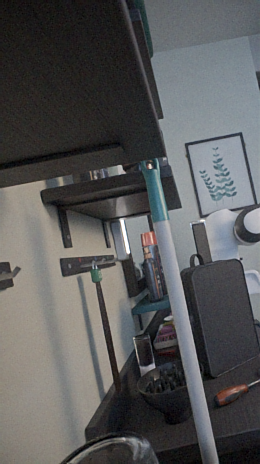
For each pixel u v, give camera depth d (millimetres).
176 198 664
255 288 840
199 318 648
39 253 424
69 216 560
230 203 2164
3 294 330
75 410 434
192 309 670
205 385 628
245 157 2167
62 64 170
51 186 508
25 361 344
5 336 319
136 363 743
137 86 207
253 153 2192
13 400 311
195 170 2164
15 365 326
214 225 855
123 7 142
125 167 520
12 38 145
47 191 462
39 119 223
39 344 379
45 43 153
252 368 664
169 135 2177
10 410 304
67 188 463
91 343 541
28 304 373
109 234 809
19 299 357
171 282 403
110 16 144
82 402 461
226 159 2174
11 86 180
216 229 851
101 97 211
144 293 1122
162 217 404
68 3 133
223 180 2168
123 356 712
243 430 455
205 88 2198
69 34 150
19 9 131
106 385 570
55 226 493
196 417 399
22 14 133
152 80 646
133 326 862
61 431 388
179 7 1833
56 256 474
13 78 173
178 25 1977
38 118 221
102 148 295
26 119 219
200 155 2169
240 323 705
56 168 330
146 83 210
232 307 699
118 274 816
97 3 136
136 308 870
